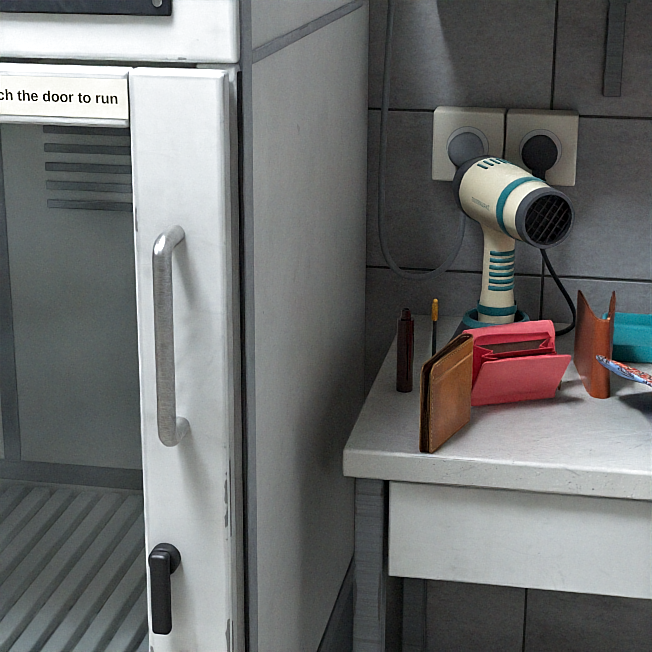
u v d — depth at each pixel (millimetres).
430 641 1954
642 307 1764
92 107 1099
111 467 1927
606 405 1497
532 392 1505
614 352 1624
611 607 1890
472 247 1781
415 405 1494
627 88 1690
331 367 1591
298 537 1456
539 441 1401
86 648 1540
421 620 1888
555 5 1678
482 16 1696
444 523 1396
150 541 1202
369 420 1452
